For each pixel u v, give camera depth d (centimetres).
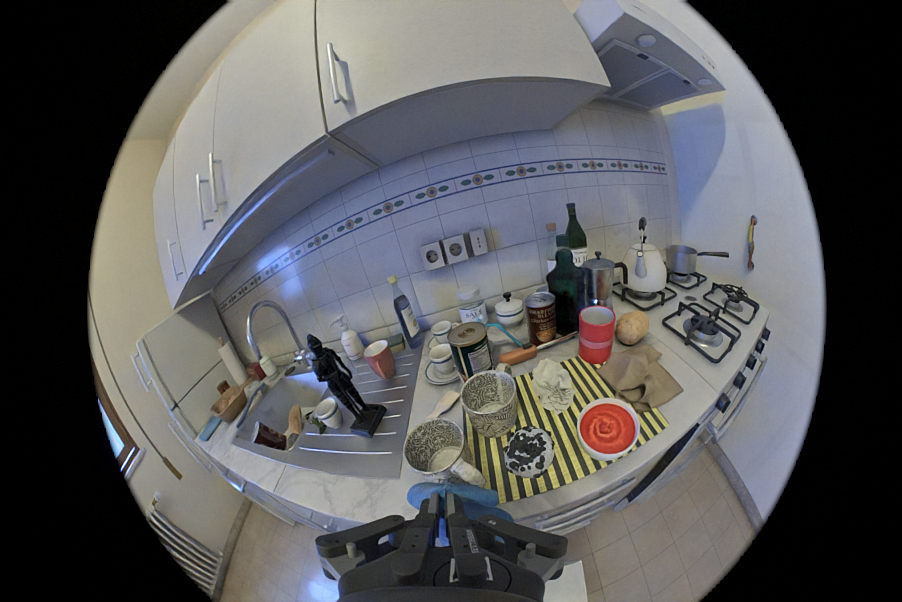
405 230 63.0
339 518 20.9
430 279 69.3
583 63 18.8
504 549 6.6
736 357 16.4
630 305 51.6
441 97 26.9
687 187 47.2
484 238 61.7
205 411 44.4
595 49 17.8
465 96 28.0
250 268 63.5
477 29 17.2
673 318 38.2
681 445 24.4
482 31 17.5
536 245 65.7
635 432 19.0
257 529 48.3
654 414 21.6
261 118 20.1
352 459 31.7
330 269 66.5
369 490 25.6
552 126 47.7
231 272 63.0
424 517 8.9
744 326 18.5
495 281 70.1
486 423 28.4
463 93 26.8
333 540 5.0
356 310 72.7
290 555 41.8
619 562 26.6
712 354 22.3
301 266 65.3
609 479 17.6
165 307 45.9
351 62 19.0
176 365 33.3
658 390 24.4
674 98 21.7
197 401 41.3
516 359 45.4
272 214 45.0
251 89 15.1
